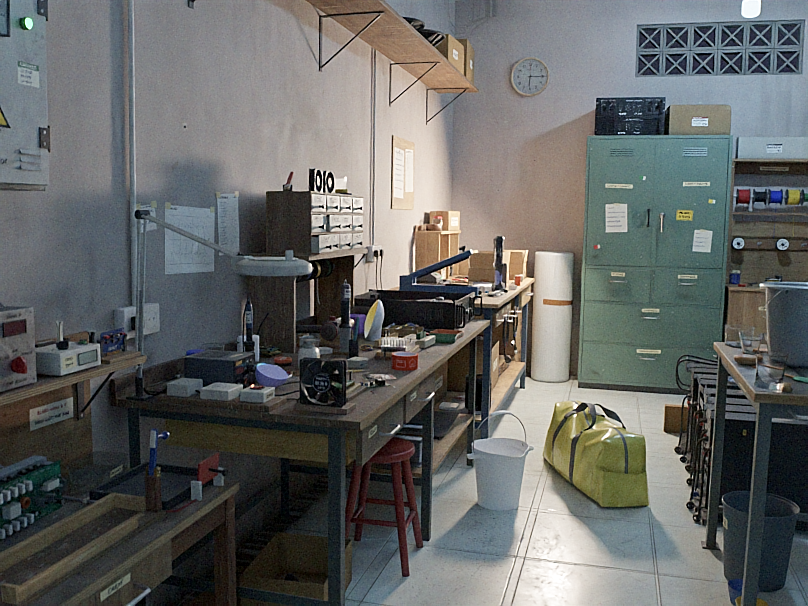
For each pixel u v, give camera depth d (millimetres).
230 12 2739
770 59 5823
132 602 1454
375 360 2805
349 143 4024
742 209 5953
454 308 3489
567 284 6068
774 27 5785
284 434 2182
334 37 3744
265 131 3062
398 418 2476
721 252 5569
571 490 3698
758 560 2172
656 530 3222
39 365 1704
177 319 2500
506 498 3423
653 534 3180
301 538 2762
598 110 5666
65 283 1972
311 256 2880
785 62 5815
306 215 2865
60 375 1692
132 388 2230
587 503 3529
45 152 1667
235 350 2842
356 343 2820
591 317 5868
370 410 2081
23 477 1624
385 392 2297
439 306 3532
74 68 1963
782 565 2663
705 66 5955
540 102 6282
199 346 2642
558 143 6278
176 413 2140
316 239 2875
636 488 3443
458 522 3291
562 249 6357
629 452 3452
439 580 2756
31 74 1612
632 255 5740
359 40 4101
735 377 2611
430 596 2637
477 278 5182
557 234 6356
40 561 1446
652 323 5752
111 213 2143
